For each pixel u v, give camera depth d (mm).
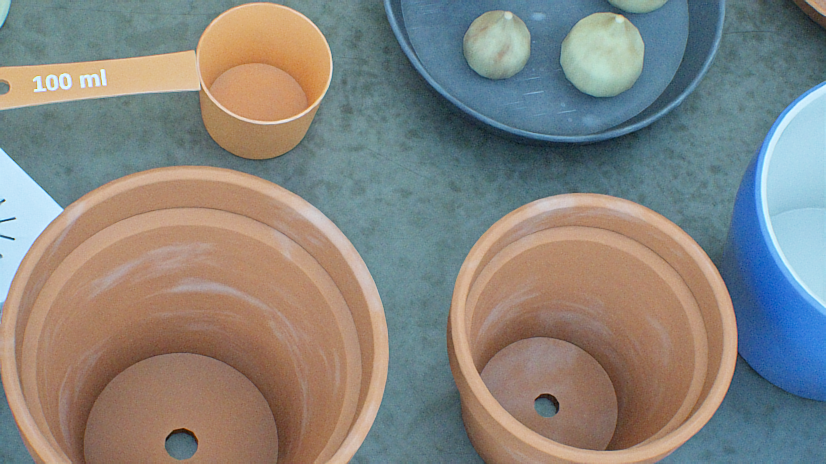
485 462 996
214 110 1005
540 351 1017
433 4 1080
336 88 1063
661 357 970
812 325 935
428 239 1039
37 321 880
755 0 1115
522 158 1062
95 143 1034
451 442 1001
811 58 1106
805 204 1061
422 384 1010
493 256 936
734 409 1026
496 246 929
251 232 908
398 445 997
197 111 1048
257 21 1029
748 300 973
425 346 1017
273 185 886
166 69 998
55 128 1034
